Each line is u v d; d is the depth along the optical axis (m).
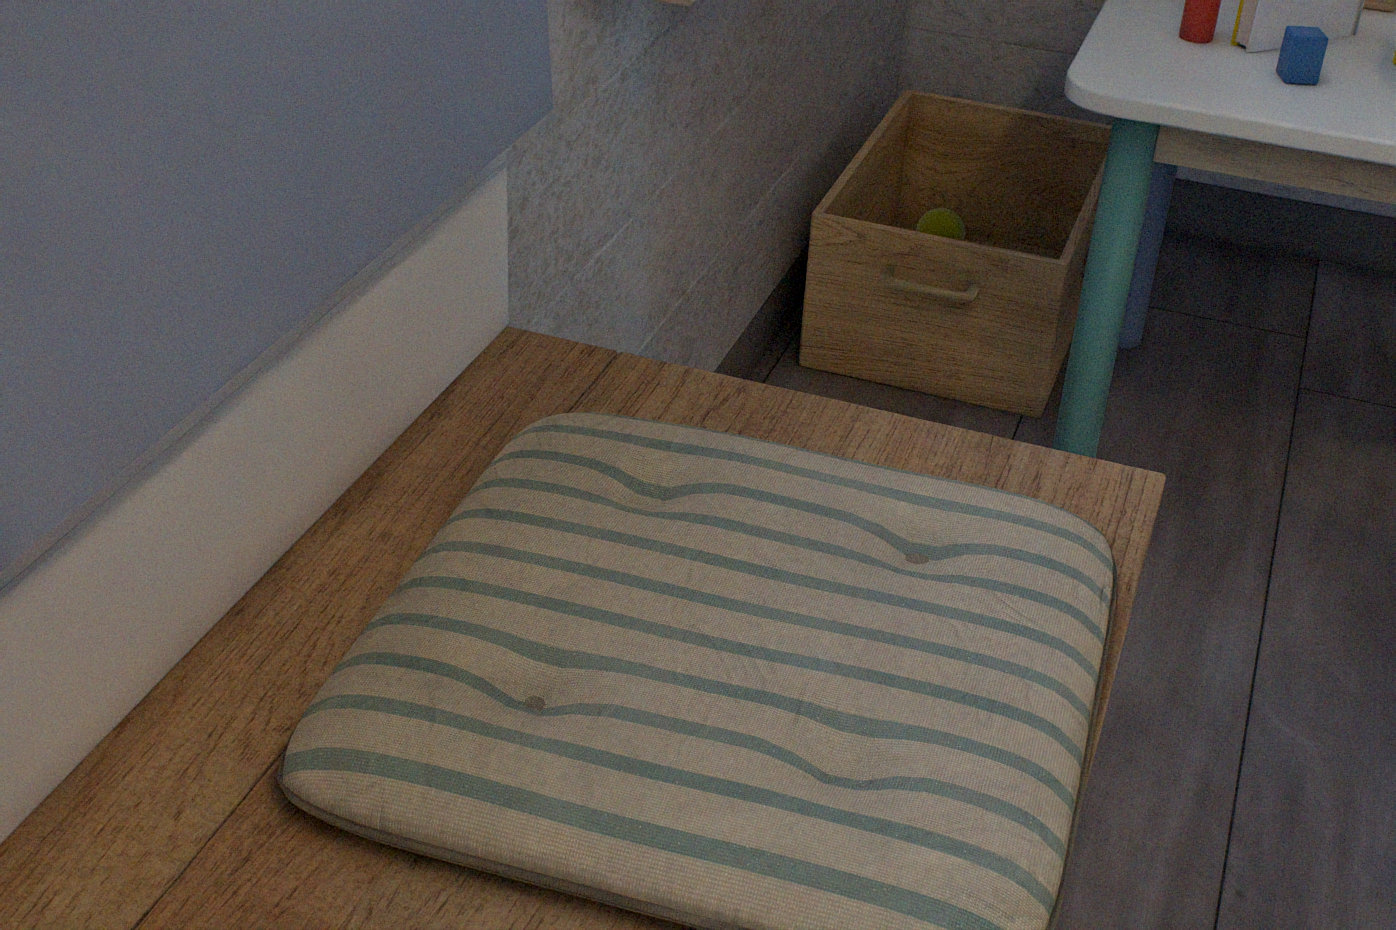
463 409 1.177
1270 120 1.550
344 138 0.927
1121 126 1.647
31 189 0.707
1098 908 1.443
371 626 0.935
